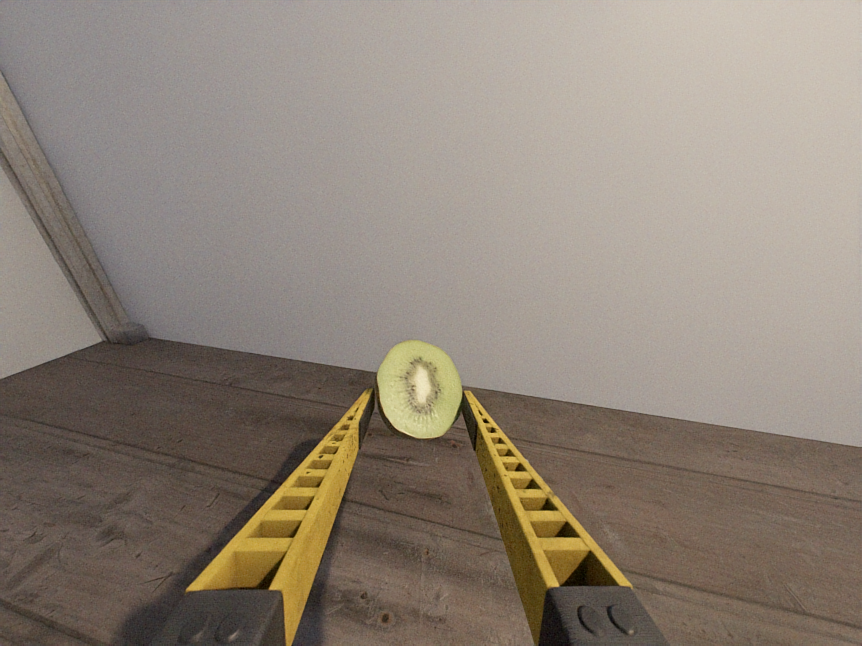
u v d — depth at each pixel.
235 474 0.327
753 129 0.276
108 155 0.445
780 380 0.372
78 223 0.517
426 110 0.327
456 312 0.432
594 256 0.356
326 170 0.382
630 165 0.309
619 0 0.259
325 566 0.249
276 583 0.057
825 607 0.232
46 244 0.506
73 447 0.355
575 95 0.294
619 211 0.329
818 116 0.263
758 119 0.272
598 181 0.321
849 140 0.266
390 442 0.375
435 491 0.314
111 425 0.389
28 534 0.266
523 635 0.213
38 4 0.370
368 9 0.300
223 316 0.543
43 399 0.433
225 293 0.516
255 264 0.474
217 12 0.330
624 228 0.336
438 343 0.463
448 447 0.370
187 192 0.443
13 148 0.439
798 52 0.249
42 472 0.323
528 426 0.407
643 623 0.053
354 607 0.225
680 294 0.354
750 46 0.254
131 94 0.394
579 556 0.068
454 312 0.432
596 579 0.065
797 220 0.299
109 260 0.544
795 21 0.242
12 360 0.485
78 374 0.492
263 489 0.311
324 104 0.348
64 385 0.464
